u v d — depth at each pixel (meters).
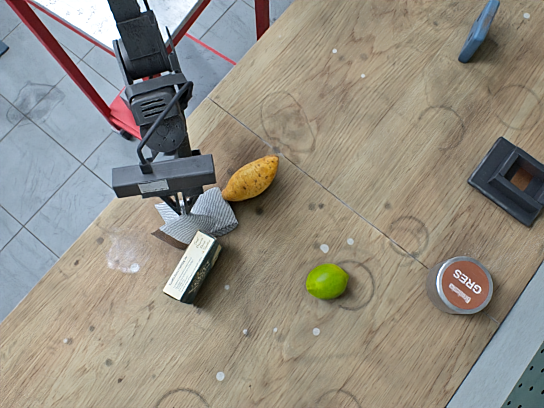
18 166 1.771
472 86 0.901
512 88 0.901
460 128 0.881
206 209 0.828
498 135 0.879
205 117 0.881
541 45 0.922
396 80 0.902
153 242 0.827
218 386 0.775
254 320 0.799
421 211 0.844
